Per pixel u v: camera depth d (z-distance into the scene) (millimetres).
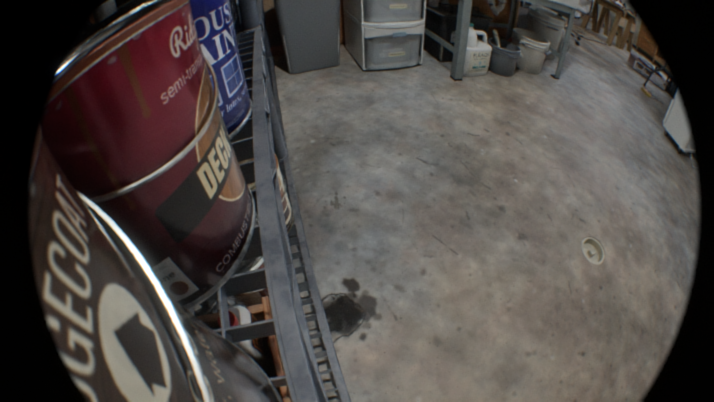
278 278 220
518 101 1323
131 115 104
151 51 100
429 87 1369
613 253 773
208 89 165
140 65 97
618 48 2777
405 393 590
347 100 1296
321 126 1178
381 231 866
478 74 1461
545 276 750
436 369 622
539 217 880
